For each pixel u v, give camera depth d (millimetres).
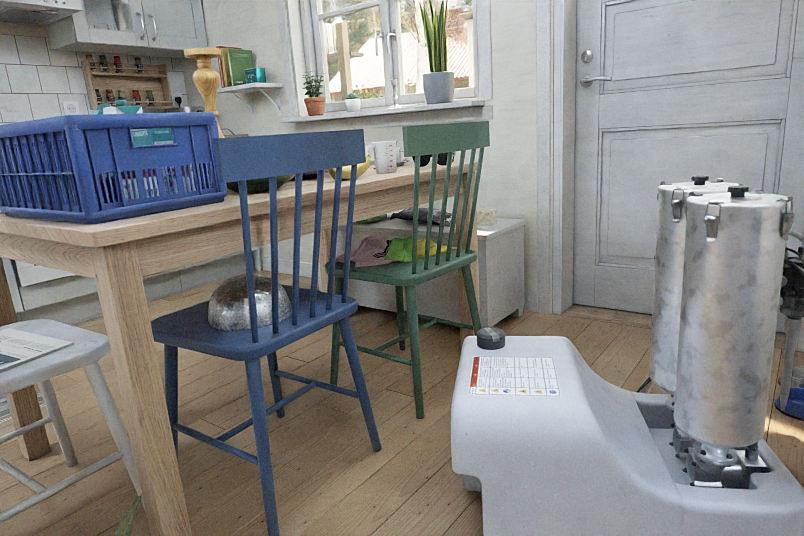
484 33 2373
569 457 994
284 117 3255
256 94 3354
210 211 1118
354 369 1454
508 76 2366
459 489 1350
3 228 1198
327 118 2895
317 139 1151
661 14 2105
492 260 2217
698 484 1109
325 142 1174
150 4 3181
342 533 1228
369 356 2181
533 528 1046
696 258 950
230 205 1178
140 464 1108
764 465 1079
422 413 1681
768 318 924
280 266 3600
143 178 1097
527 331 2328
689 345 993
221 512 1325
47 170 1081
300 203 1154
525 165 2418
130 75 3376
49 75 3098
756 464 1084
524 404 1031
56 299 2707
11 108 2968
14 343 1248
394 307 2532
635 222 2349
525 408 1024
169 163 1139
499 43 2355
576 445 988
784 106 1941
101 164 1028
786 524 955
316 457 1524
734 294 915
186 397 1938
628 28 2185
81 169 995
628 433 1154
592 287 2525
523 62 2312
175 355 1367
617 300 2470
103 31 2991
